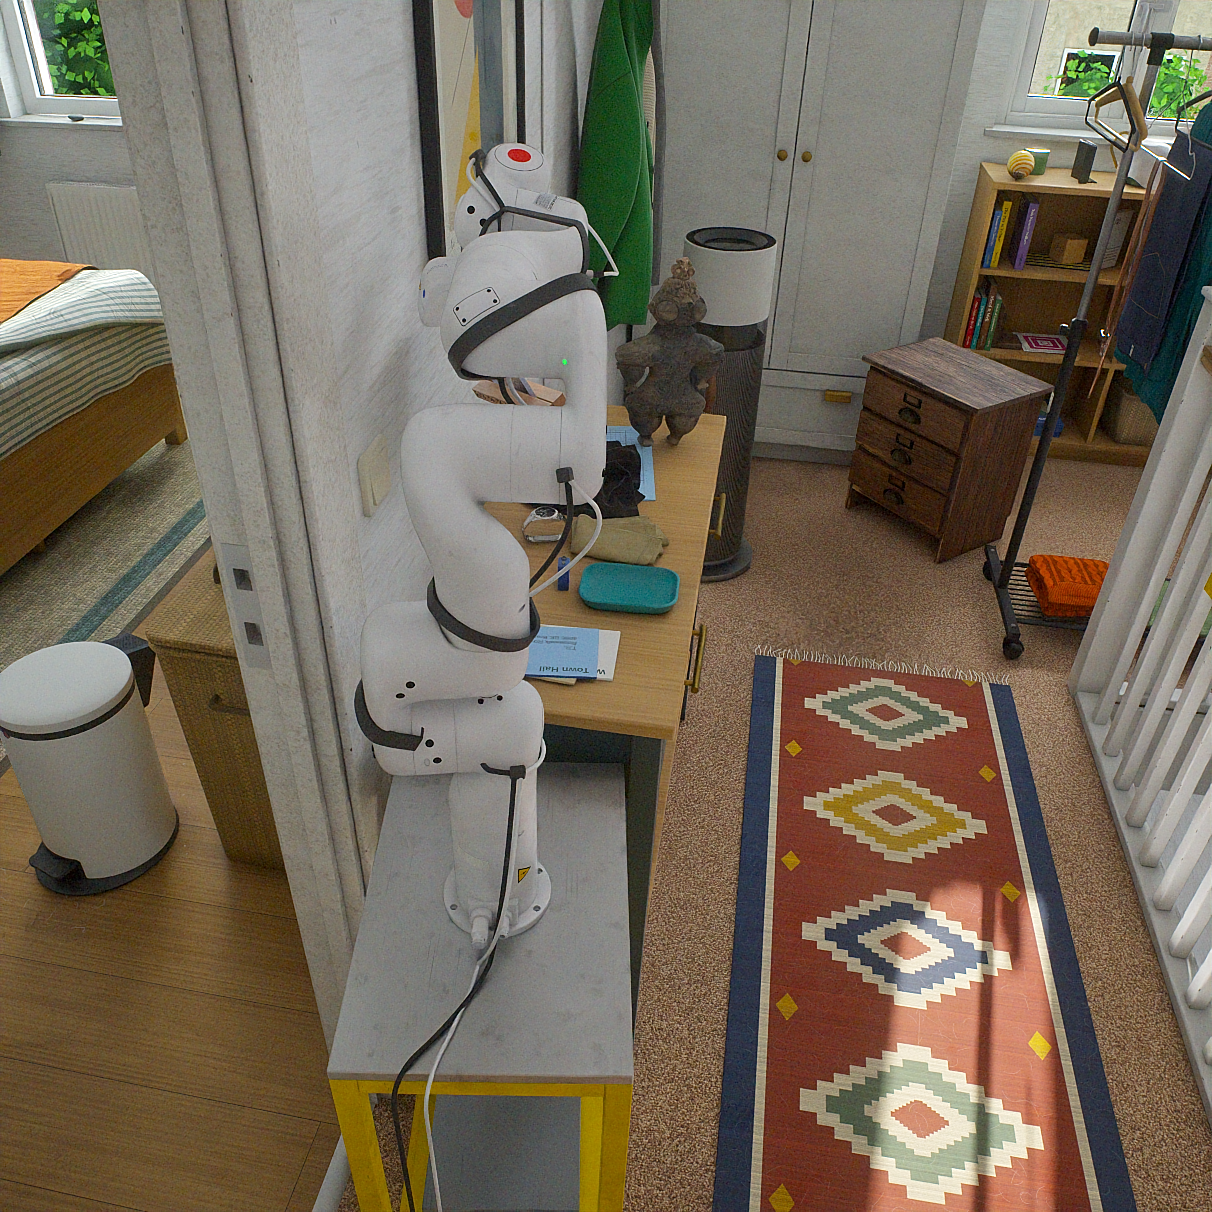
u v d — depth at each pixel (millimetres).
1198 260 2235
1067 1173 1638
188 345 979
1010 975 1947
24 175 4162
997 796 2341
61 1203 1566
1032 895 2107
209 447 1041
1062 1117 1716
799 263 3291
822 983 1926
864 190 3140
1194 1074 1783
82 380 3066
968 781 2380
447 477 845
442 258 1229
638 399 1917
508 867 1029
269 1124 1682
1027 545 3276
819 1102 1732
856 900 2089
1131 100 2115
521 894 1146
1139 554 2386
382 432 1293
